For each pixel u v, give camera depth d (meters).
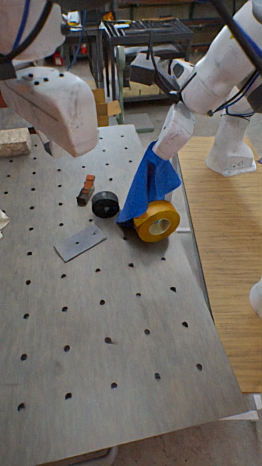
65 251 0.815
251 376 0.650
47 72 0.336
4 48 0.271
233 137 1.048
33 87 0.290
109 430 0.538
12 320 0.683
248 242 0.916
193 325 0.675
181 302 0.715
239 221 0.978
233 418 1.176
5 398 0.573
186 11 4.449
